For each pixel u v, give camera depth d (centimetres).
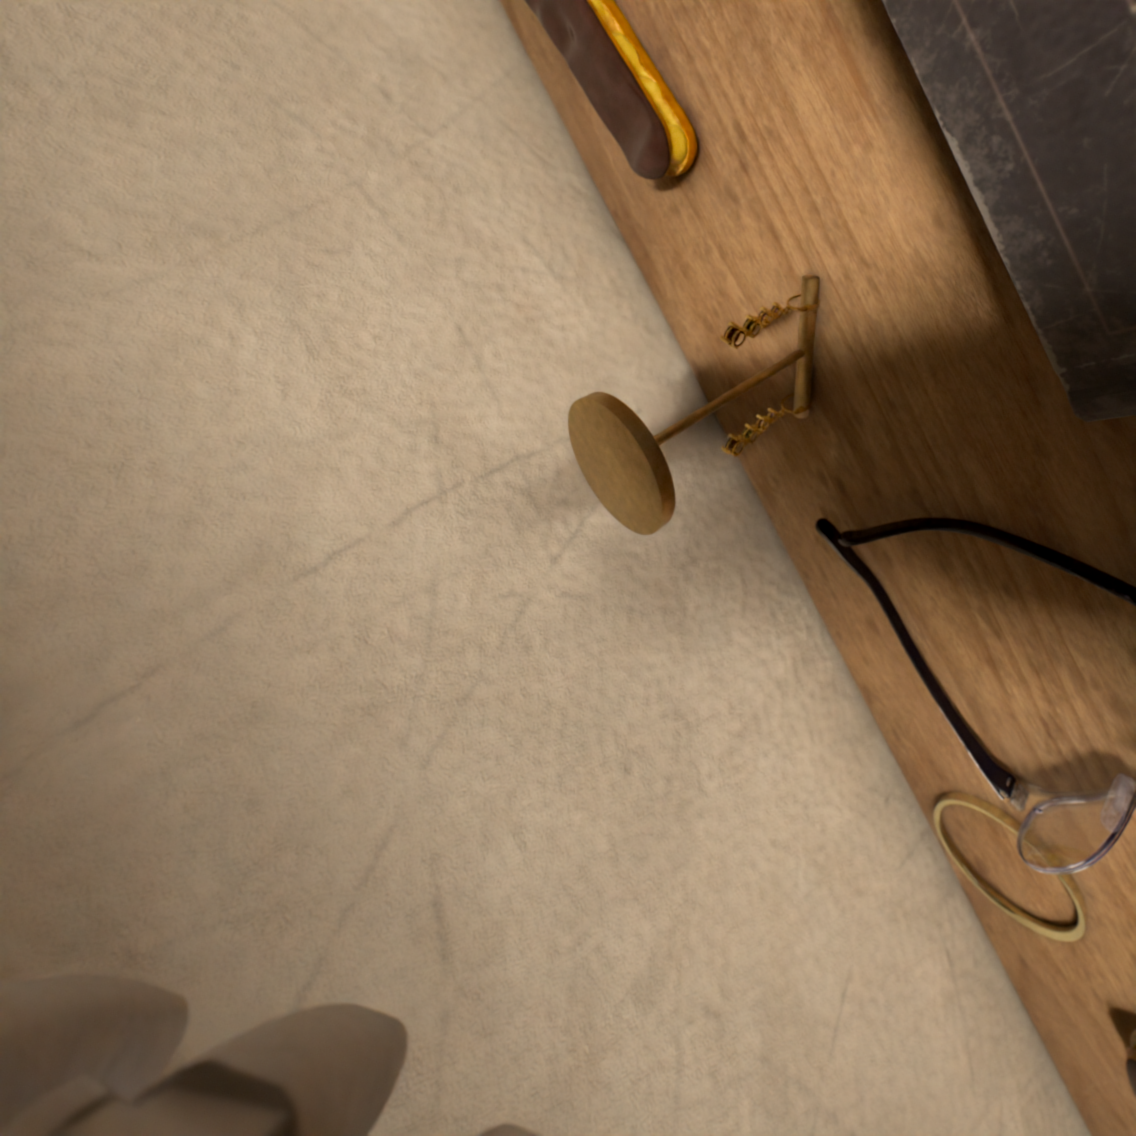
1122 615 17.5
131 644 14.7
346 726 16.8
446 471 20.5
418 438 20.3
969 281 16.9
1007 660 21.2
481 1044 16.4
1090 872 22.3
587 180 28.5
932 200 16.8
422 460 20.1
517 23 27.4
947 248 17.0
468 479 20.9
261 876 14.8
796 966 22.8
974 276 16.7
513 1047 16.9
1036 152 11.1
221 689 15.4
